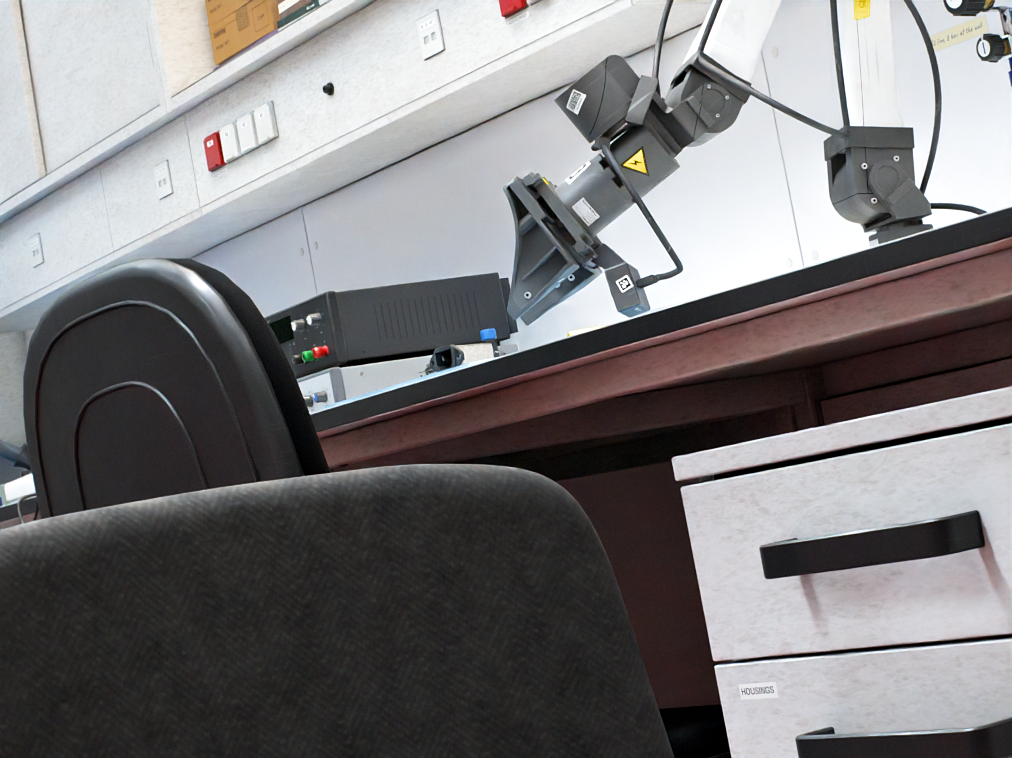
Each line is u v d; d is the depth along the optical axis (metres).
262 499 1.289
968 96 2.595
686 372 1.847
